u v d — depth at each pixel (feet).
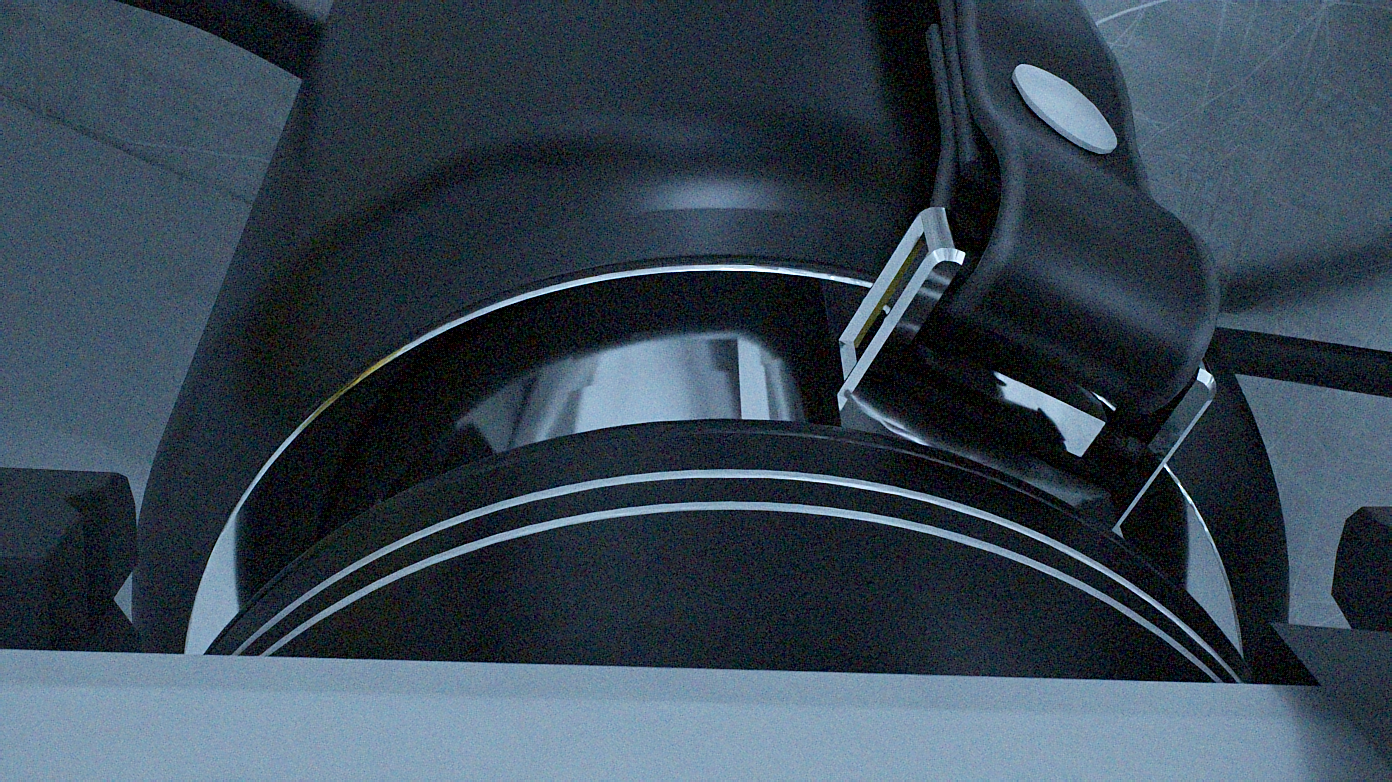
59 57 1.081
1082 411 0.435
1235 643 0.476
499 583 0.347
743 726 0.216
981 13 0.467
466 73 0.502
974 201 0.432
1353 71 1.089
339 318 0.451
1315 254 1.139
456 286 0.442
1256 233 1.132
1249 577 0.480
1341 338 1.163
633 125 0.450
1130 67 1.087
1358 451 1.198
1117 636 0.356
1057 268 0.390
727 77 0.468
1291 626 0.246
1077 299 0.391
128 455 1.291
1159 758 0.212
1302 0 1.071
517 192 0.444
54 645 0.350
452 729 0.213
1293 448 1.197
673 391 0.435
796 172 0.442
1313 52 1.084
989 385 0.417
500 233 0.442
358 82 0.552
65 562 0.355
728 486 0.361
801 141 0.446
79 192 1.511
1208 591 0.469
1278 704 0.228
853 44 0.496
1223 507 0.471
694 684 0.230
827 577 0.340
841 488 0.364
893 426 0.407
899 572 0.345
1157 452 0.411
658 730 0.214
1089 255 0.392
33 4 1.067
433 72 0.515
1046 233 0.390
